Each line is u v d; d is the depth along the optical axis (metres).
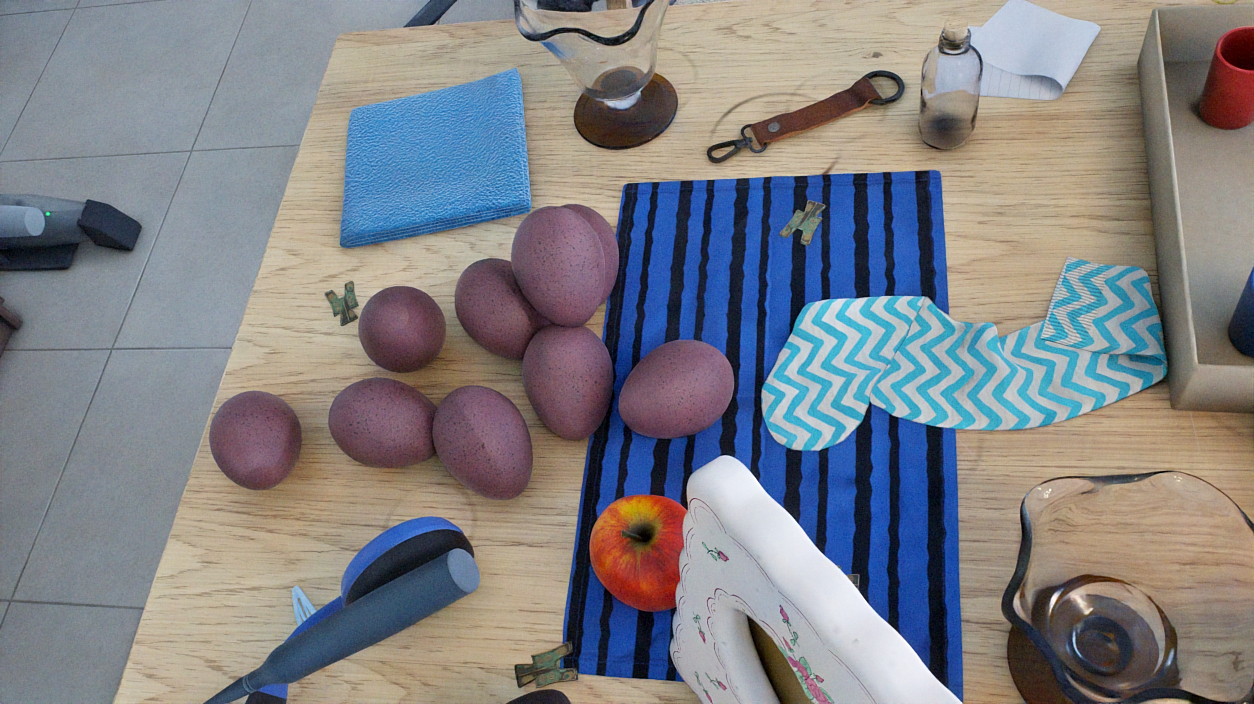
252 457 0.680
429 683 0.637
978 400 0.650
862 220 0.742
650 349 0.724
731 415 0.686
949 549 0.613
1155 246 0.683
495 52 0.908
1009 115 0.763
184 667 0.676
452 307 0.778
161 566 0.717
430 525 0.619
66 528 1.674
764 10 0.867
